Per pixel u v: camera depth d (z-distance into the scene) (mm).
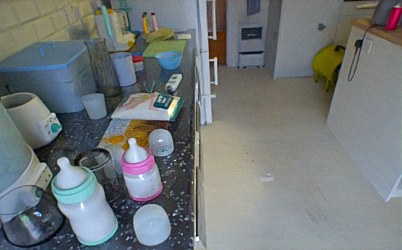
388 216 1491
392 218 1479
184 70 1133
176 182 563
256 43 3493
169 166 608
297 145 2086
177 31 1735
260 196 1660
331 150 2013
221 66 3686
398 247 1334
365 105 1716
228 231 1459
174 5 1764
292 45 2951
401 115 1405
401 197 1601
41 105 673
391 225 1442
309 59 3055
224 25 5399
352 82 1850
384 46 1504
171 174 585
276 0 2877
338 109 2069
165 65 1129
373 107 1636
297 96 2802
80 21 1410
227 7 3226
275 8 2933
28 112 637
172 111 773
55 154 668
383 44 1511
